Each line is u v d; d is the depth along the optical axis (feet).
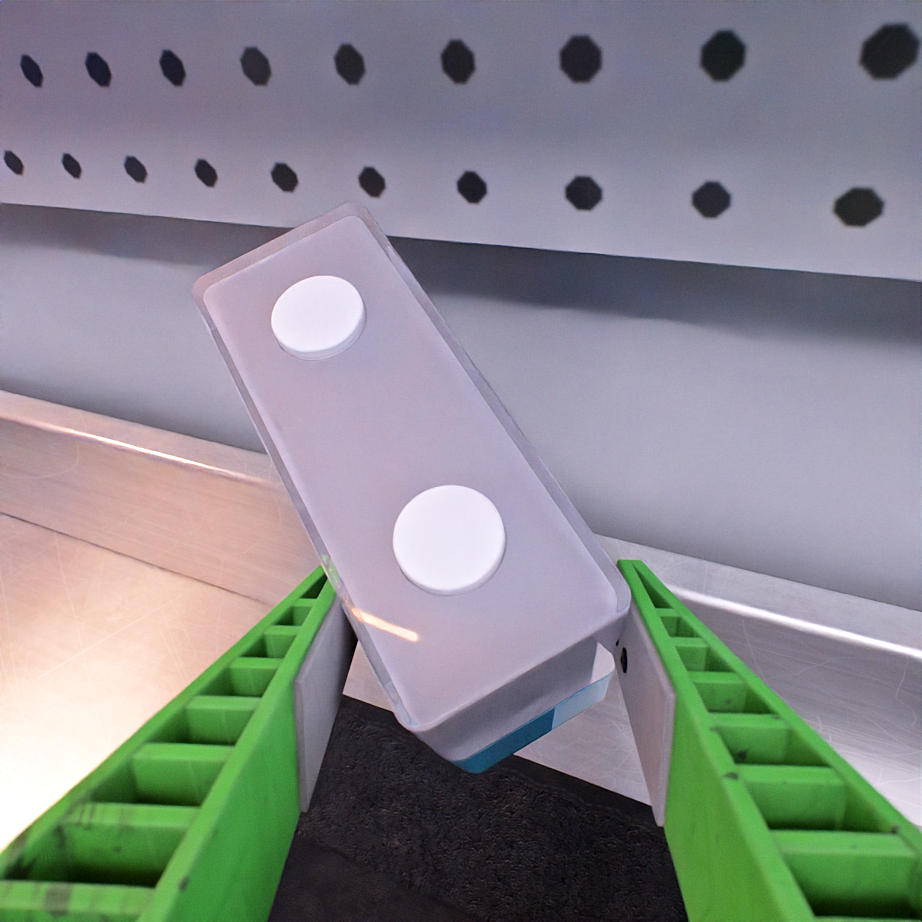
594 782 0.824
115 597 1.129
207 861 0.205
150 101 0.645
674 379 0.668
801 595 0.680
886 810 0.219
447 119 0.537
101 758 0.921
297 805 0.304
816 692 0.697
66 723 0.966
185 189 0.687
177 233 0.834
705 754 0.249
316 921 0.737
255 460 0.935
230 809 0.223
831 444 0.638
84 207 0.762
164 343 0.963
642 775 0.824
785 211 0.475
